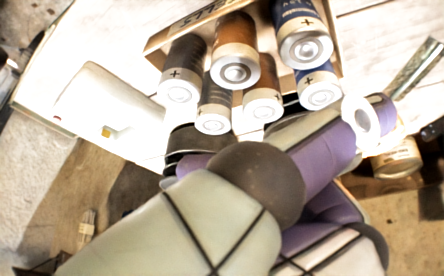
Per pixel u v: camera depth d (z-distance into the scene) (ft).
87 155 4.403
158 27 0.585
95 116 0.827
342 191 0.176
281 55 0.411
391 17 0.469
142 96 0.849
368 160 1.303
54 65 0.708
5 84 3.756
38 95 0.871
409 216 1.136
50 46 0.626
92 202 3.415
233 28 0.469
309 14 0.373
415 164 0.998
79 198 3.778
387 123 0.194
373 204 1.321
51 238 3.797
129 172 3.145
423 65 0.566
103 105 0.760
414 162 0.942
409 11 0.436
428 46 0.510
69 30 0.576
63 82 0.796
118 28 0.584
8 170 3.417
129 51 0.665
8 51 3.505
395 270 1.032
